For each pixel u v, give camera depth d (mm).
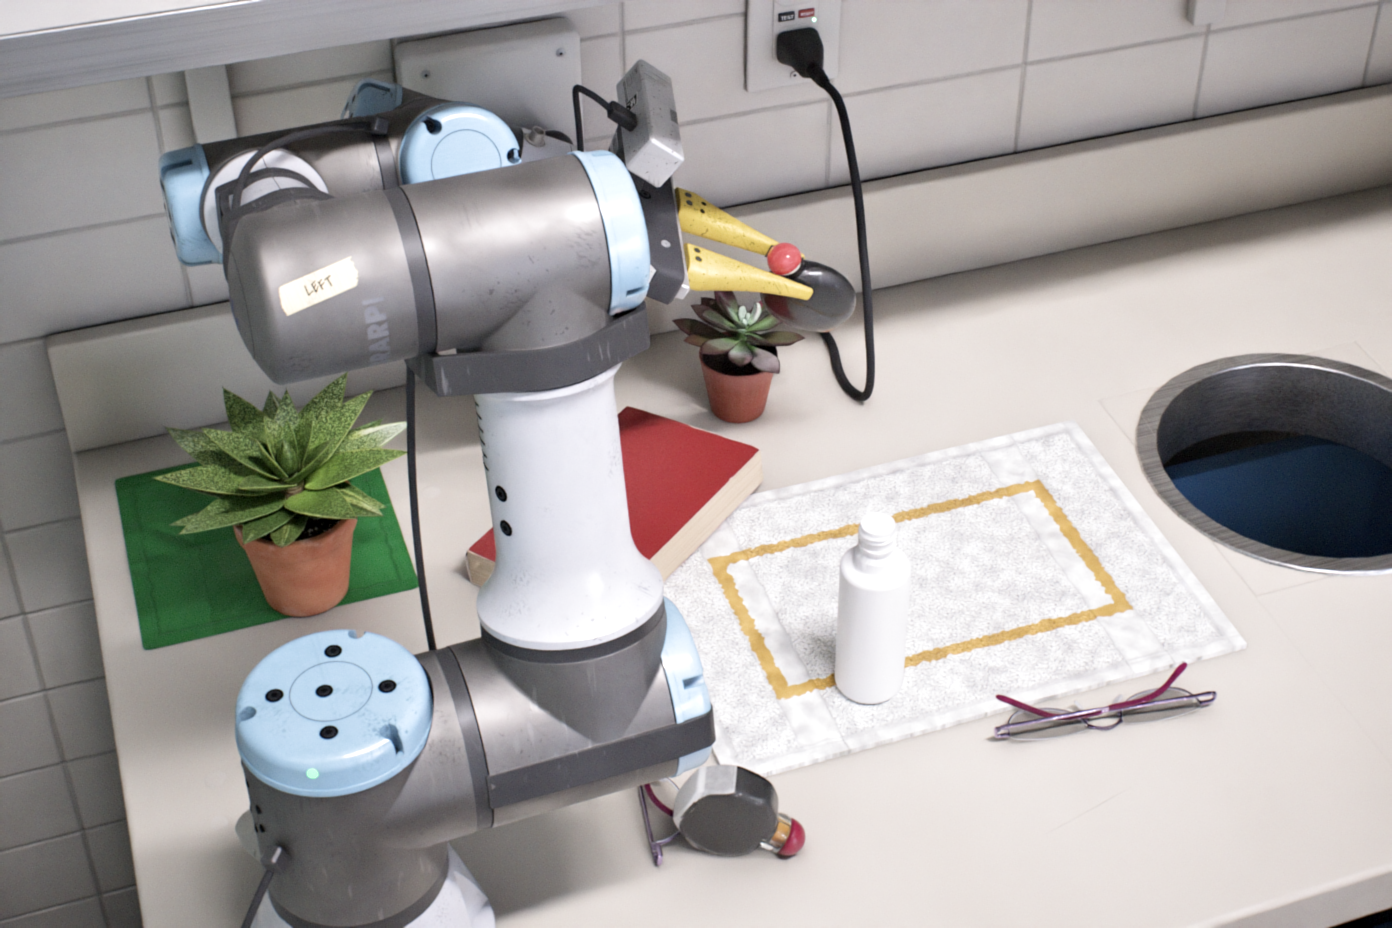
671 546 1290
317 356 865
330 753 917
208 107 1300
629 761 979
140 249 1358
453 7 992
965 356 1503
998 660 1247
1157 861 1129
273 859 945
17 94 942
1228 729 1209
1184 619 1277
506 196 886
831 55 1453
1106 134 1589
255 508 1220
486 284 877
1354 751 1195
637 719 976
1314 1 1586
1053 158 1558
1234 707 1223
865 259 1390
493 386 902
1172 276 1589
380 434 1270
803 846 1136
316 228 863
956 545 1331
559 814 1153
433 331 880
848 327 1531
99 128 1300
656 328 1517
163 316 1383
